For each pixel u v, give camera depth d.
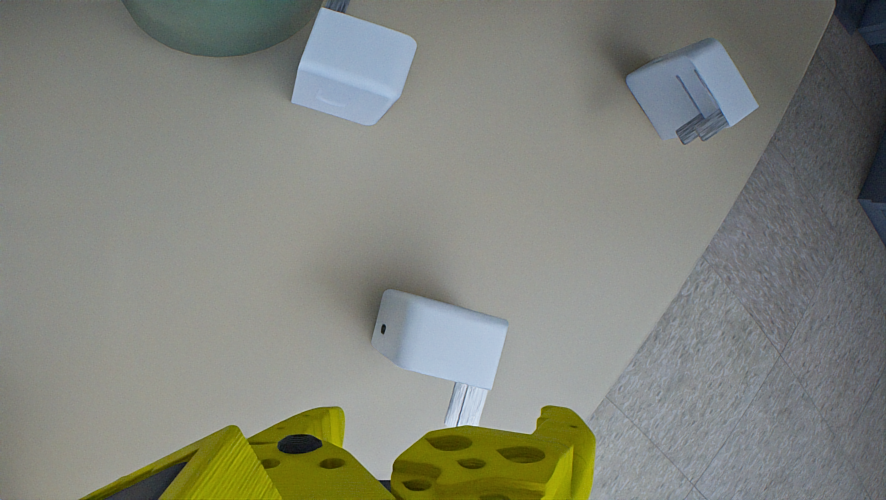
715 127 0.186
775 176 0.939
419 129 0.234
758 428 1.061
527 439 0.093
